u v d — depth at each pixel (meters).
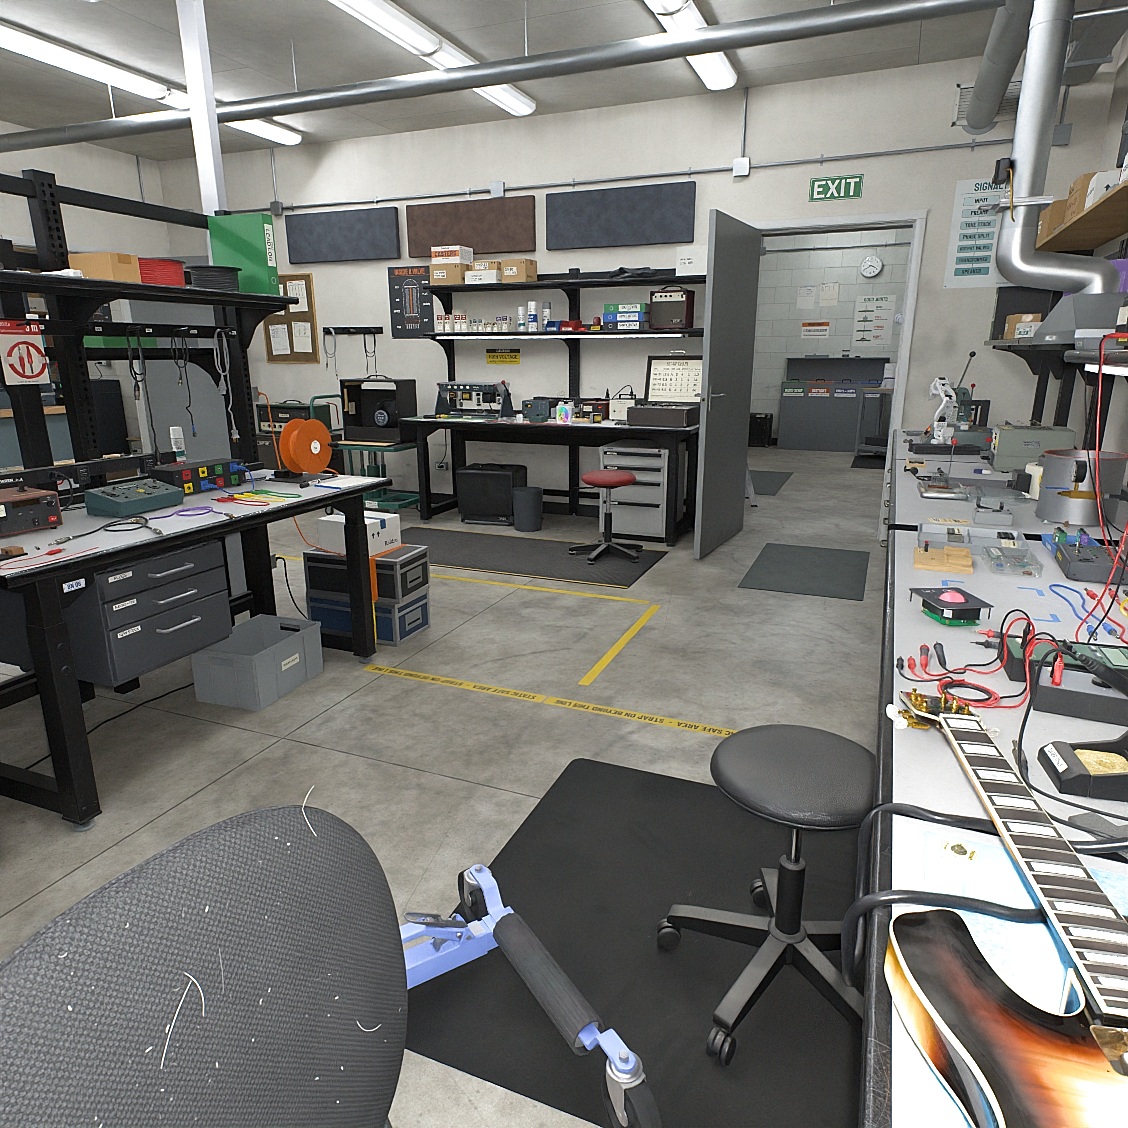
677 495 5.150
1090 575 1.737
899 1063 0.577
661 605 4.023
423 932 1.560
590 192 5.475
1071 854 0.696
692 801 2.276
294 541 5.392
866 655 3.363
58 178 6.158
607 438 5.790
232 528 2.430
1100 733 1.067
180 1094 0.553
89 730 2.726
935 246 4.803
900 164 4.770
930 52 4.431
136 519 2.340
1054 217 4.065
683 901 1.867
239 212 6.704
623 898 1.877
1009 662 1.239
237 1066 0.591
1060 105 4.413
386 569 3.403
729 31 3.346
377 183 6.157
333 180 6.302
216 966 0.582
